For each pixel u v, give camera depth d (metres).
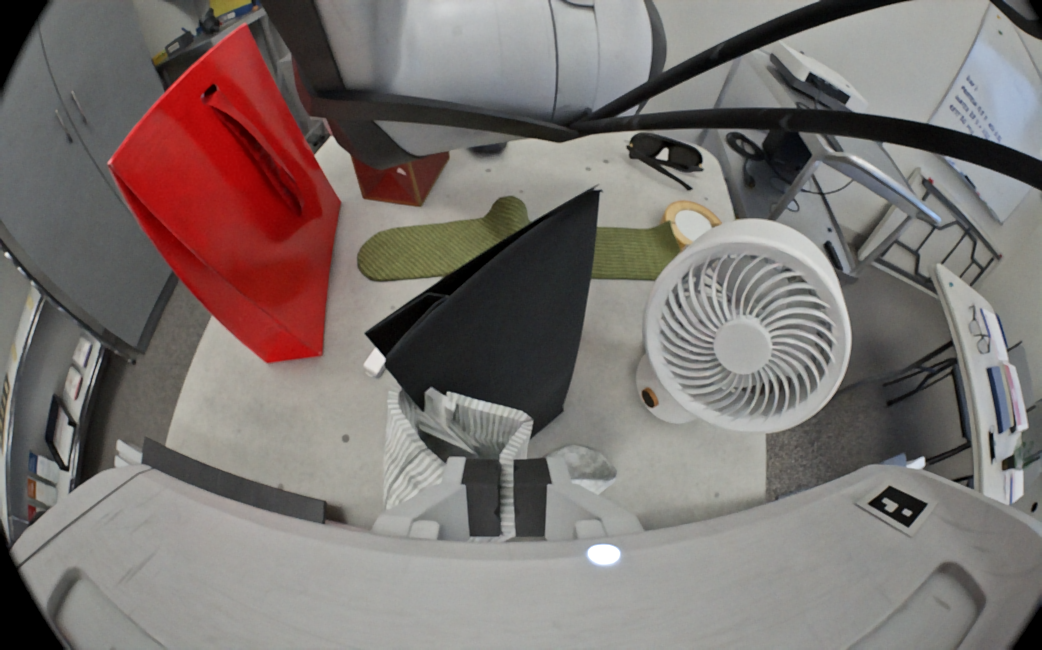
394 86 0.108
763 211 0.914
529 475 0.087
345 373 0.357
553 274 0.154
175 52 0.703
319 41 0.056
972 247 1.202
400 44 0.083
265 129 0.268
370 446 0.323
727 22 0.954
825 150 0.539
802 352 0.204
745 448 0.354
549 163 0.548
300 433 0.317
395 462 0.109
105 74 0.347
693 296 0.242
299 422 0.323
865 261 0.776
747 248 0.200
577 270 0.165
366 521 0.286
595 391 0.376
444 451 0.155
